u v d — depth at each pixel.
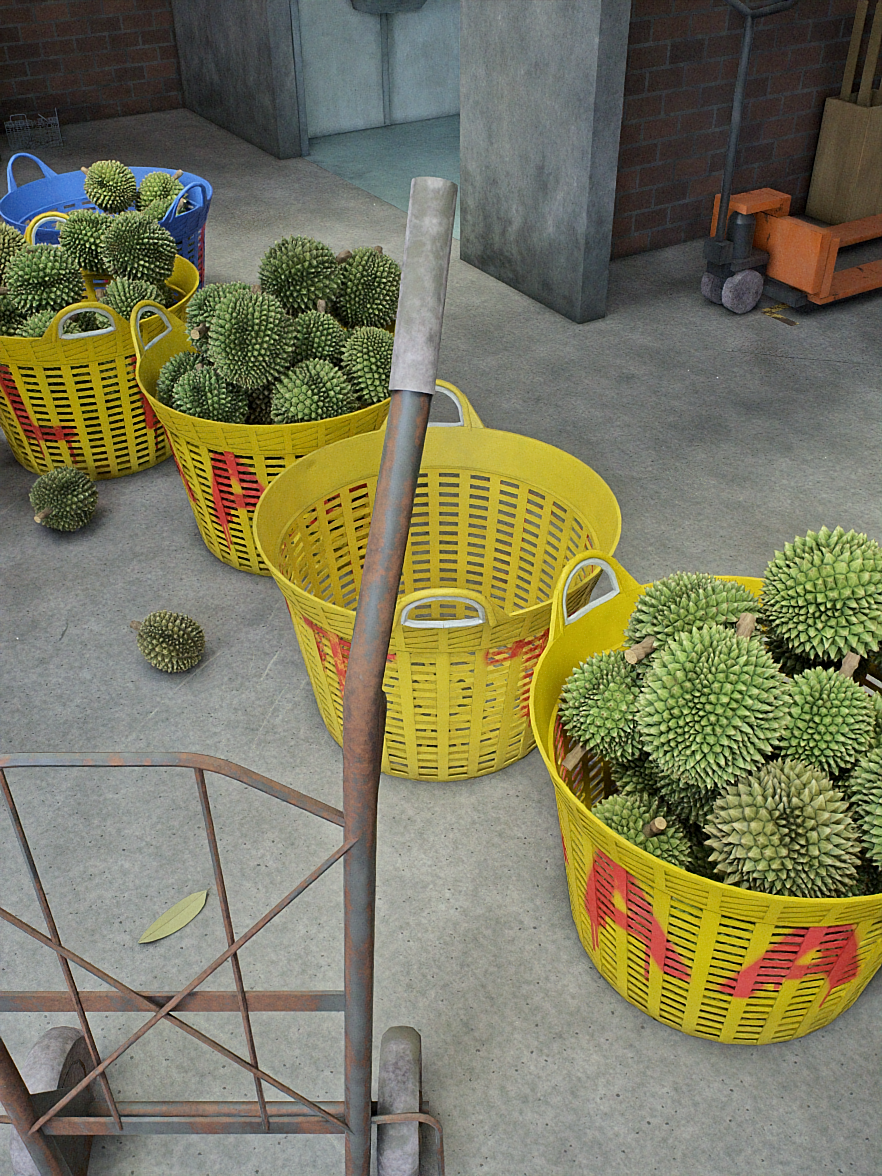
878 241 4.773
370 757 0.979
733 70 4.448
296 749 2.316
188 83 6.598
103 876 2.053
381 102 6.298
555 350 3.899
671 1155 1.632
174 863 2.076
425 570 2.831
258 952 1.918
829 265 3.982
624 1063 1.749
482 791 2.217
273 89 5.641
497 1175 1.611
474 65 4.123
